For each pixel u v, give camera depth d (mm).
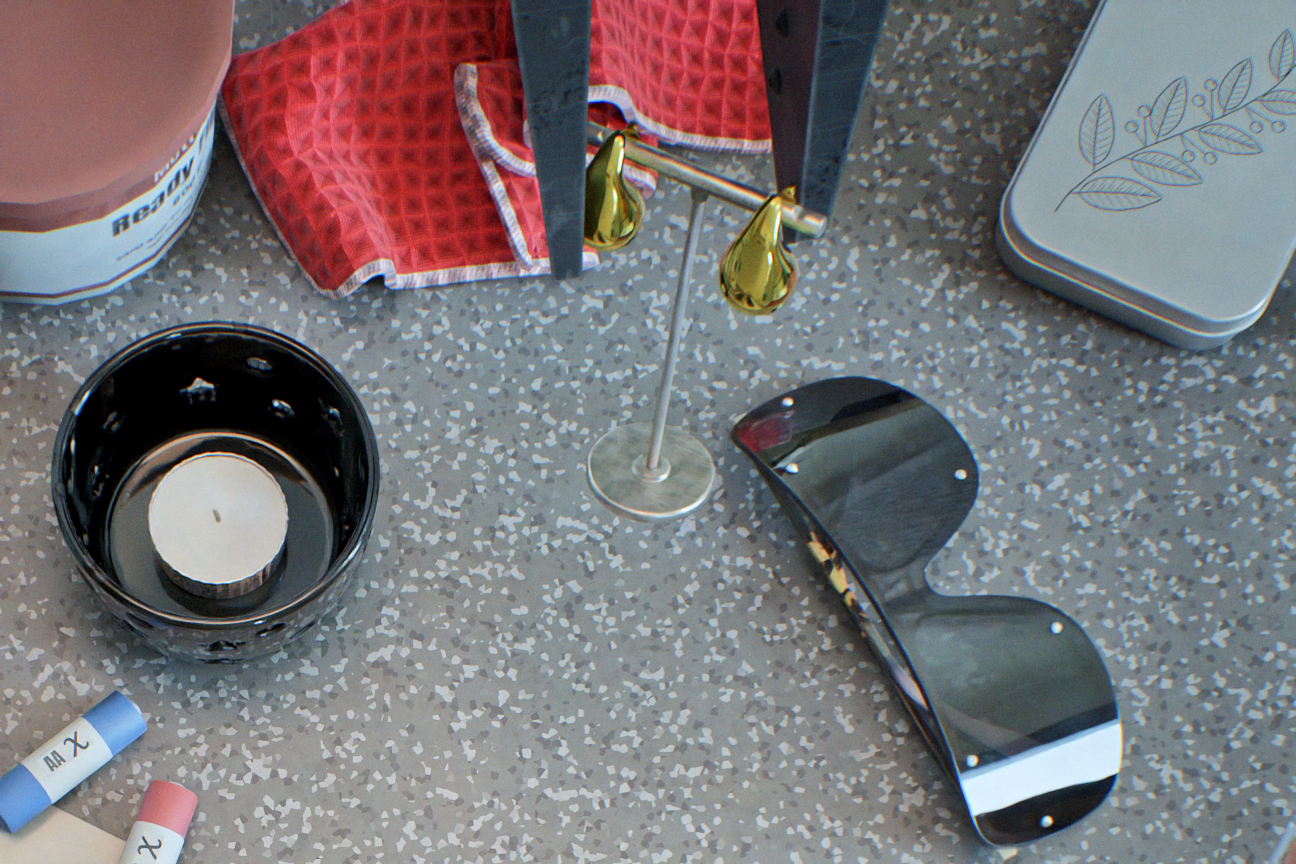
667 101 898
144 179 821
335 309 895
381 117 893
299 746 865
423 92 892
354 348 892
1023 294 897
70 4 825
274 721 867
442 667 871
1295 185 879
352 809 861
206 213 902
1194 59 887
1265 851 859
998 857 858
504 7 887
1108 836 860
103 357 892
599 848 859
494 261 894
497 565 878
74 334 893
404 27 884
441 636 873
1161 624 874
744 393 890
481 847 859
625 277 898
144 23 823
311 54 873
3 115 817
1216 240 875
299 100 874
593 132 654
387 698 869
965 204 903
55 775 848
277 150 877
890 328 894
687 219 902
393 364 891
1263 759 865
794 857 858
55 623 873
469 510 881
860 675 870
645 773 864
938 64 913
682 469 722
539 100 616
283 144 876
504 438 886
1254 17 890
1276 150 881
